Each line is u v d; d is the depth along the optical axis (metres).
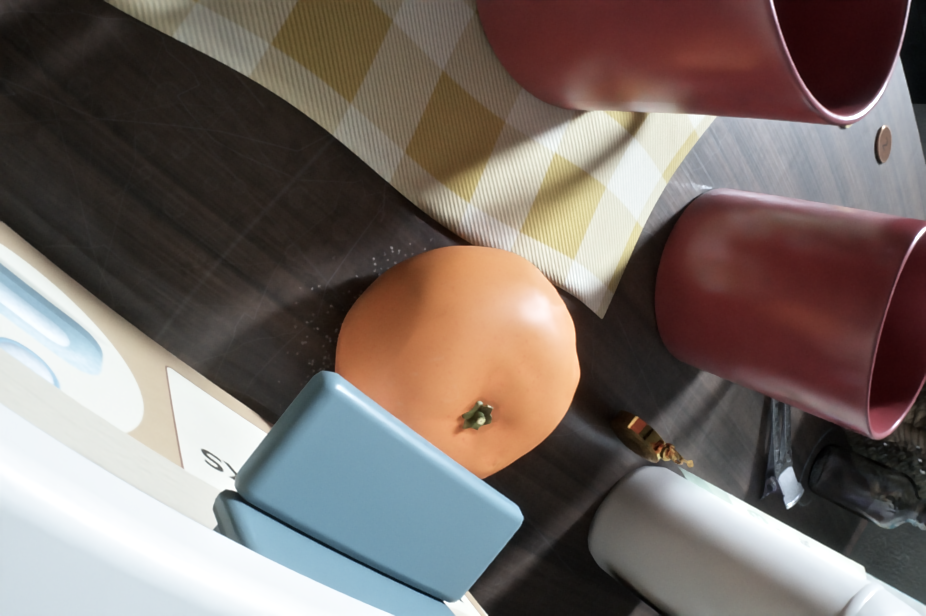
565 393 0.166
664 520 0.236
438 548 0.070
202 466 0.097
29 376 0.073
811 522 0.417
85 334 0.103
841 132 0.304
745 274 0.208
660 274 0.241
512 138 0.193
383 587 0.064
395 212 0.181
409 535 0.067
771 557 0.200
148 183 0.144
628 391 0.253
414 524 0.067
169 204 0.148
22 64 0.121
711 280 0.220
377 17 0.162
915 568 0.465
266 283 0.166
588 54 0.150
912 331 0.214
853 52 0.142
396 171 0.176
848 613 0.167
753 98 0.124
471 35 0.177
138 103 0.137
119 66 0.133
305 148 0.162
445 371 0.147
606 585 0.285
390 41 0.165
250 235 0.161
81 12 0.124
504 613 0.251
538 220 0.205
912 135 0.364
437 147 0.181
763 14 0.101
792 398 0.204
